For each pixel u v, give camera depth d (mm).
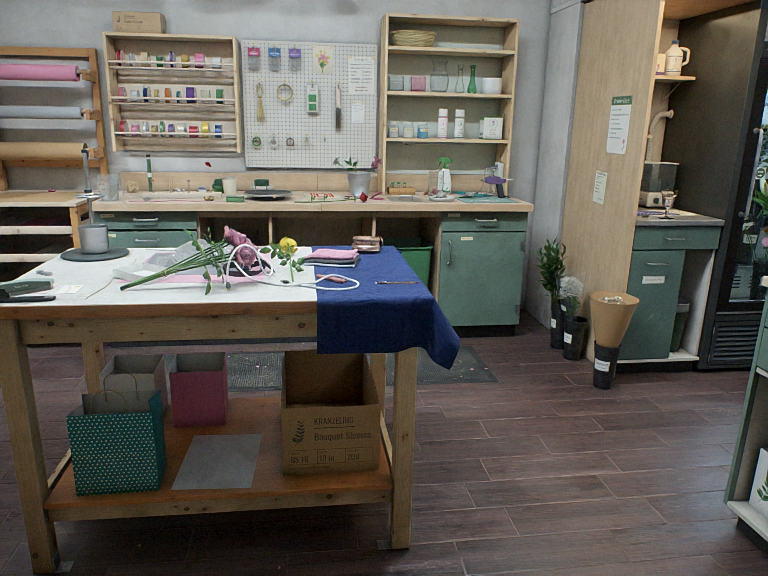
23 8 3613
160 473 1892
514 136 4228
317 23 3858
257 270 1911
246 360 3497
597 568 1903
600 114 3430
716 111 3244
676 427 2823
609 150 3336
